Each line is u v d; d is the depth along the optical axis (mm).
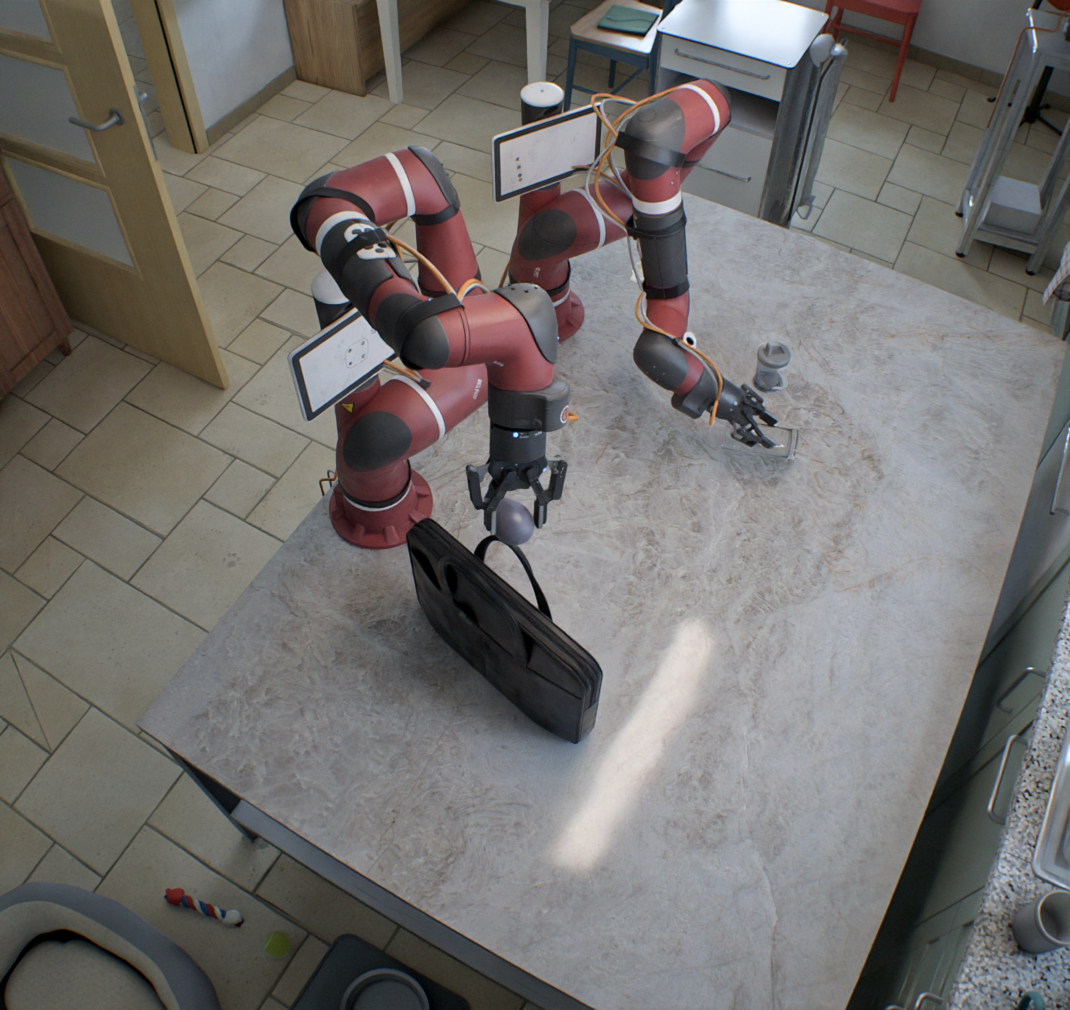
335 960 2096
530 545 1922
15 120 2606
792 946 1454
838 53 2815
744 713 1704
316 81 4249
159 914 2152
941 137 4036
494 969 1881
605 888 1522
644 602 1844
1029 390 2163
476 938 1475
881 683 1731
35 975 1997
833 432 2087
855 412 2121
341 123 4065
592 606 1840
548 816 1598
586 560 1901
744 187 3176
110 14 2059
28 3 2175
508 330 1183
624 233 2025
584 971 1441
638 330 2271
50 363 3237
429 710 1716
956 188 3807
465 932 1481
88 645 2585
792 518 1954
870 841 1554
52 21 2151
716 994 1413
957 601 1830
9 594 2681
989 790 1674
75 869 2210
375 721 1703
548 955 1457
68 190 2745
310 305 3374
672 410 2125
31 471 2951
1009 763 1631
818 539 1923
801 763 1644
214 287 3444
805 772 1634
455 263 1555
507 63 4356
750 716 1701
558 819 1595
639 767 1648
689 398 1868
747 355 2223
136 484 2917
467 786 1631
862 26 4467
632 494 1993
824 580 1866
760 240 2471
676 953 1455
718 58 2857
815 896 1502
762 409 1955
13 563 2745
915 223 3657
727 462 2040
